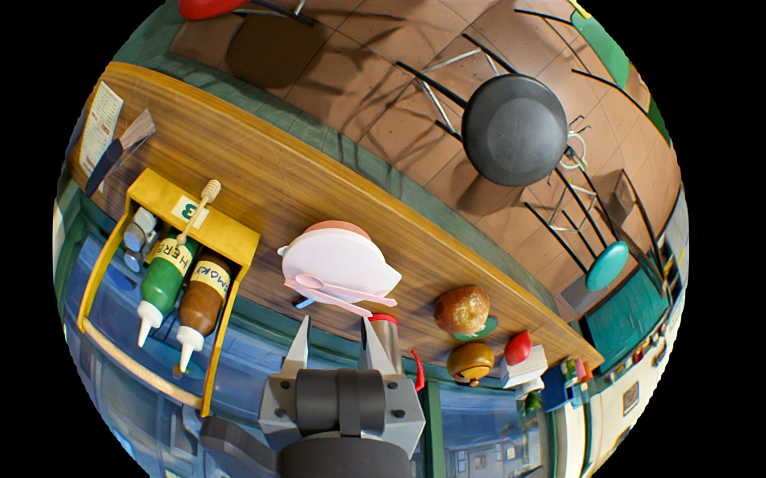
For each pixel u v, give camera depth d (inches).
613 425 52.43
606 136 43.47
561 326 24.57
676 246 46.17
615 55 15.12
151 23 13.93
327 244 13.44
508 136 22.09
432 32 35.32
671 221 52.21
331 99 44.46
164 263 11.48
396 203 15.23
